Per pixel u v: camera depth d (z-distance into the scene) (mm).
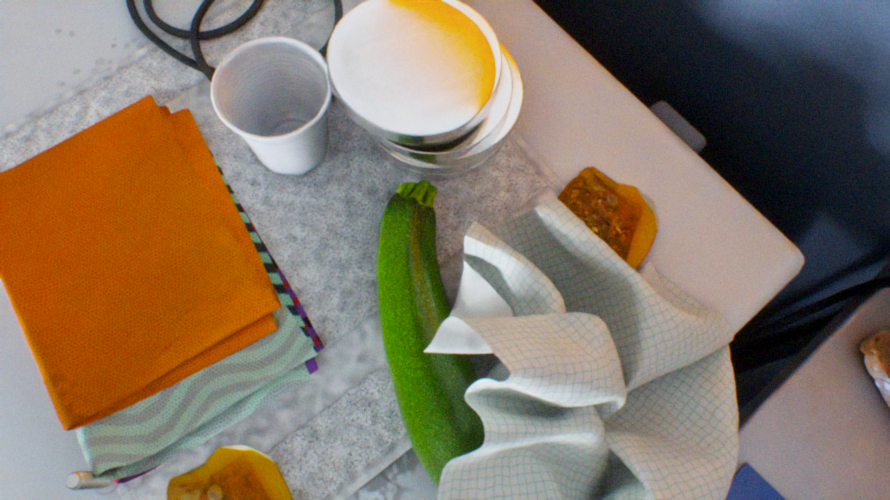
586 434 341
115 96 477
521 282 374
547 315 352
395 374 379
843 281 560
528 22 506
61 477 396
